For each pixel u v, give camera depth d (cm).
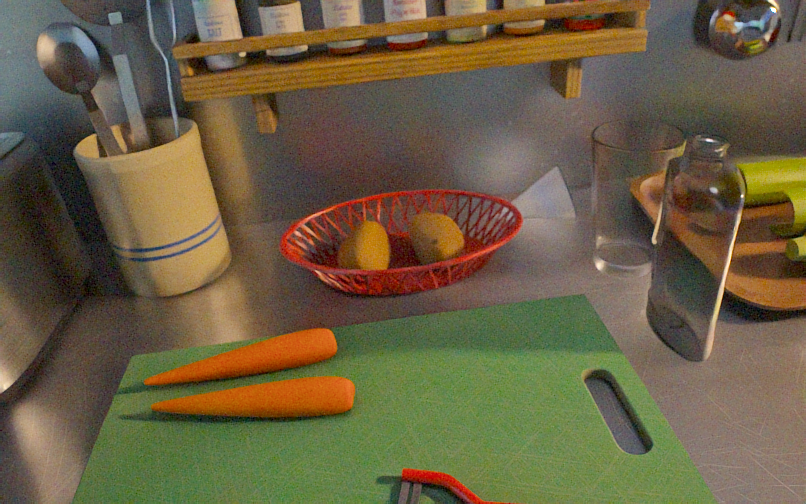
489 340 53.5
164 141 69.4
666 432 43.0
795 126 80.6
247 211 79.4
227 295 65.8
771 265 61.1
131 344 59.6
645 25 71.8
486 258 63.1
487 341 53.4
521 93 74.7
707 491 38.4
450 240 63.7
